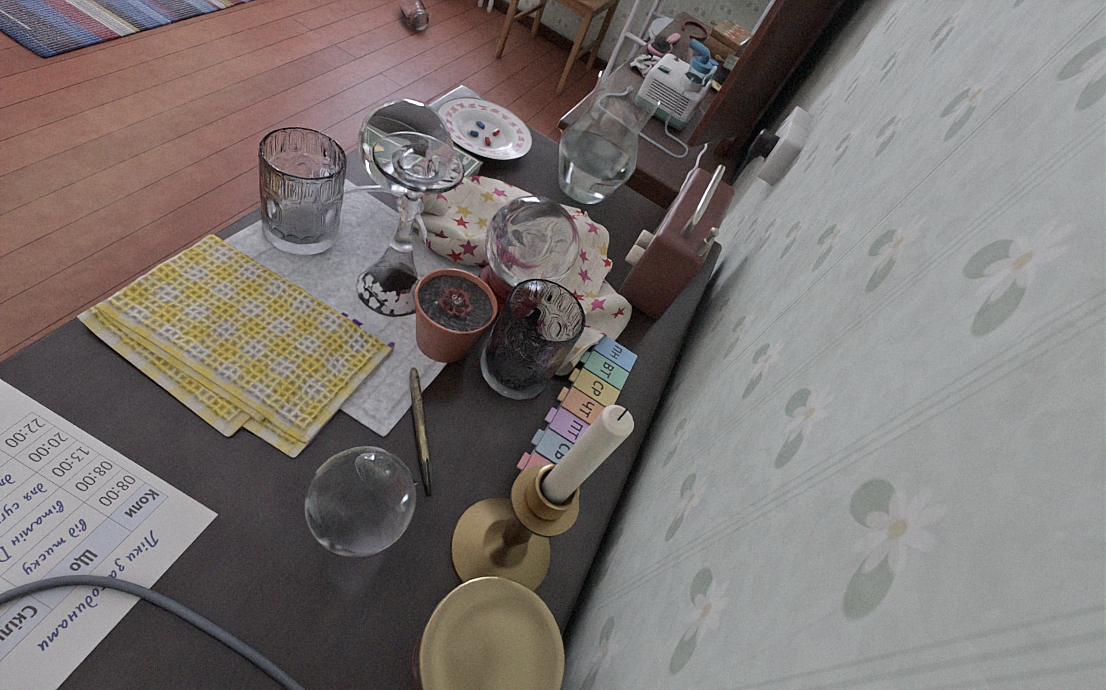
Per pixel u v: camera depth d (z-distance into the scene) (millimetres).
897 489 225
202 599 405
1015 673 145
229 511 444
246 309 536
